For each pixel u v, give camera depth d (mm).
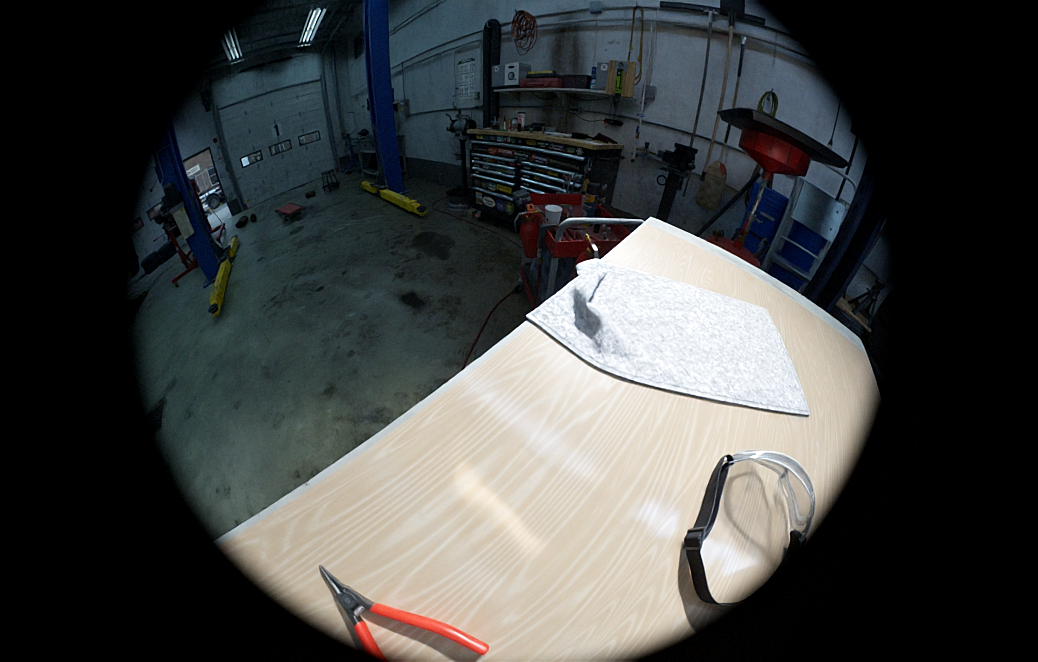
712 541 150
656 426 282
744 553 121
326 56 3931
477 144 2291
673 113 1454
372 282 1988
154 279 2043
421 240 2545
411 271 2113
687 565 137
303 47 3311
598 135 1797
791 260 1033
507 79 2041
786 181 1058
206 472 584
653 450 257
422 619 103
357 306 1757
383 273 2088
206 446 697
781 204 947
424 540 180
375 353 1440
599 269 546
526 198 1276
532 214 1175
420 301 1821
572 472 246
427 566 158
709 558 135
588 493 225
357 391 1227
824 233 761
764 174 759
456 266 2177
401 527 187
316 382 1230
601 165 1741
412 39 2729
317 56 3755
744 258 964
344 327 1587
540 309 451
